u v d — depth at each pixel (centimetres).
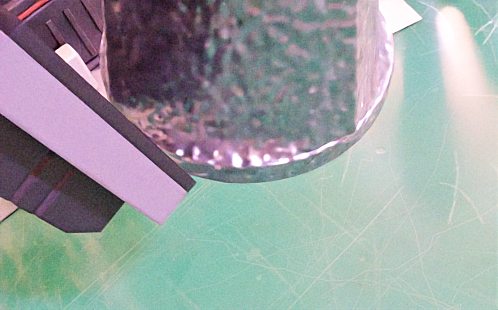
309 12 7.3
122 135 6.5
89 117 6.0
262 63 7.8
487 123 15.4
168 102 8.6
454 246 13.4
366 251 14.3
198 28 7.5
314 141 8.9
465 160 14.9
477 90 16.3
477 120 15.6
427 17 19.3
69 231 7.3
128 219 18.5
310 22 7.4
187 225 17.3
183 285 15.8
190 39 7.7
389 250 14.0
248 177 9.1
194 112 8.6
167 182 7.4
